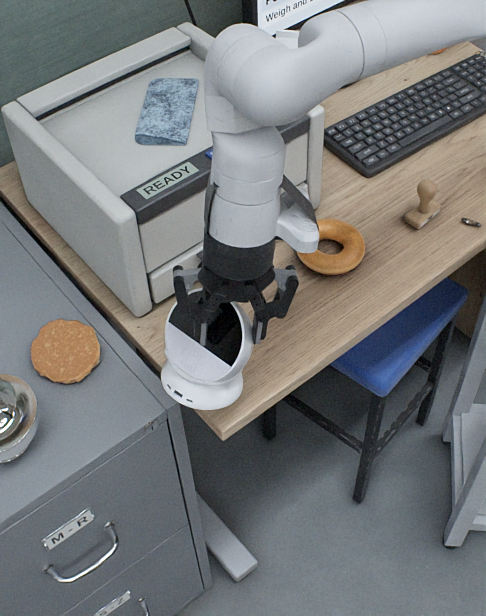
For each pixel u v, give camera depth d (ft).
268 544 5.450
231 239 2.509
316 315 3.681
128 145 3.643
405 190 4.221
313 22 2.257
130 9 4.375
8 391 3.201
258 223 2.473
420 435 5.981
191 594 5.071
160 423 3.454
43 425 3.366
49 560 3.529
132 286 3.495
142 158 3.578
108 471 3.395
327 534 5.486
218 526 5.409
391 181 4.270
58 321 3.605
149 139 3.652
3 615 3.559
